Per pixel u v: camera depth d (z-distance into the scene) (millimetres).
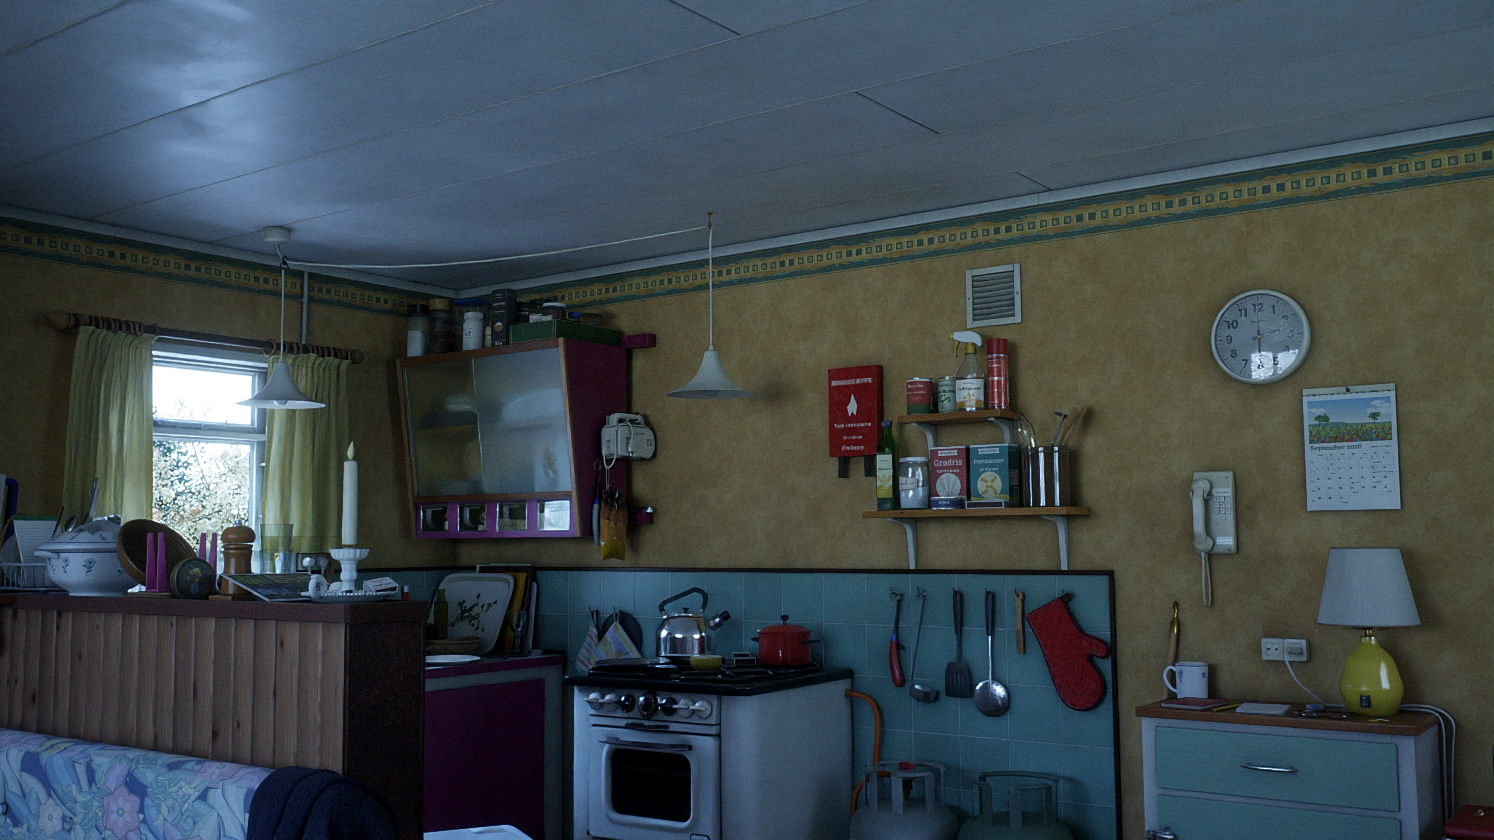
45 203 3843
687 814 3765
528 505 4561
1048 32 2608
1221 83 2908
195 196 3781
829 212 4027
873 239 4141
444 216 4032
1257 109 3088
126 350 4022
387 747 2490
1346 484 3291
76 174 3546
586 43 2644
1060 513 3551
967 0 2450
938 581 3929
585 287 4839
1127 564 3610
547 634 4831
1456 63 2797
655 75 2831
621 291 4736
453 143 3300
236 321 4445
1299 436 3373
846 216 4079
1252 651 3406
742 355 4408
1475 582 3124
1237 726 3140
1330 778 3006
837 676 3987
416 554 4995
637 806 3861
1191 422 3533
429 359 4771
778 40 2638
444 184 3676
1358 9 2506
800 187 3737
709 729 3657
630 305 4708
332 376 4607
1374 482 3254
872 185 3722
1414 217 3249
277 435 4477
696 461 4492
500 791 4485
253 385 4608
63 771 2579
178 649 2742
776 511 4290
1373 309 3290
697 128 3192
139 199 3807
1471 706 3113
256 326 4505
